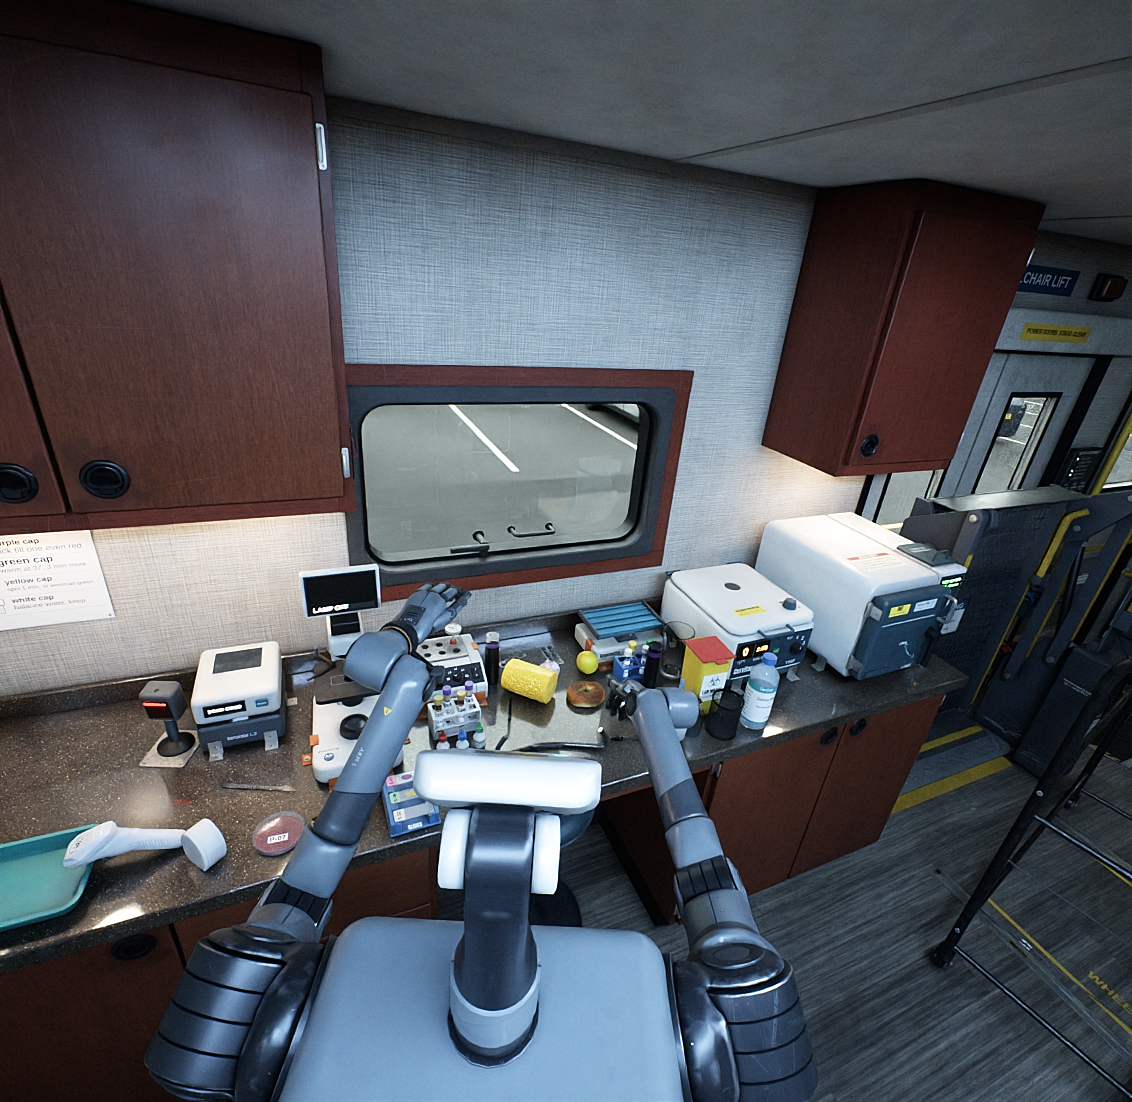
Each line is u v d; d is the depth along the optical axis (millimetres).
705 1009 467
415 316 1304
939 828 2364
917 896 2083
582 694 1519
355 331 1269
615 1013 443
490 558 1659
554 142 1264
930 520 2073
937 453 1711
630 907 1959
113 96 745
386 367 1320
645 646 1600
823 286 1578
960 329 1531
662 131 1117
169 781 1196
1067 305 2175
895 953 1894
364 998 437
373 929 483
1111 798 2596
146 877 1014
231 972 461
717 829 1637
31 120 726
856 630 1632
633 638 1715
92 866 999
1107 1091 1603
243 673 1298
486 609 1715
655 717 1008
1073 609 2519
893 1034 1684
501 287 1351
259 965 468
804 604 1804
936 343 1518
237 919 1082
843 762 1766
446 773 357
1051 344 2086
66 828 1083
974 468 2439
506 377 1440
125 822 1104
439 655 1514
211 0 706
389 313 1280
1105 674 1371
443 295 1309
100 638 1325
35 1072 1046
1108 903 2126
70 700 1338
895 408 1559
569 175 1306
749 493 1935
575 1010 442
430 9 668
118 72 738
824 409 1617
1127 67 647
